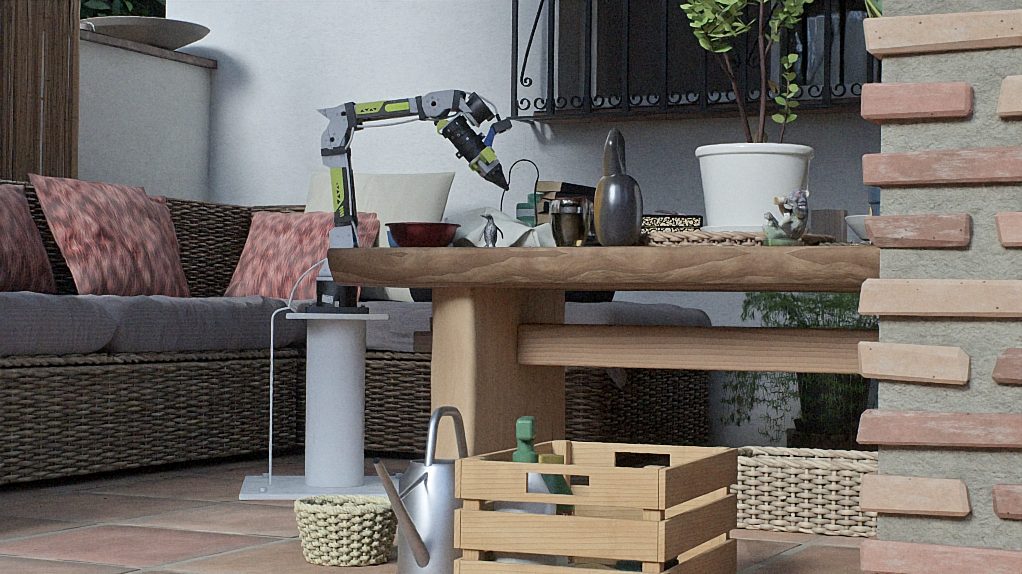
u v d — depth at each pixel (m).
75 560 2.778
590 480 2.279
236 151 6.037
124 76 5.648
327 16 5.884
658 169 5.356
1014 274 1.702
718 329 3.502
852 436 4.596
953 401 1.725
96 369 3.982
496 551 2.382
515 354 3.694
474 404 3.530
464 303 3.534
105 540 3.017
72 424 3.905
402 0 5.759
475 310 3.522
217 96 6.075
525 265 3.365
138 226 4.869
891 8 1.759
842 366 3.390
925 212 1.740
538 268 3.354
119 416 4.077
